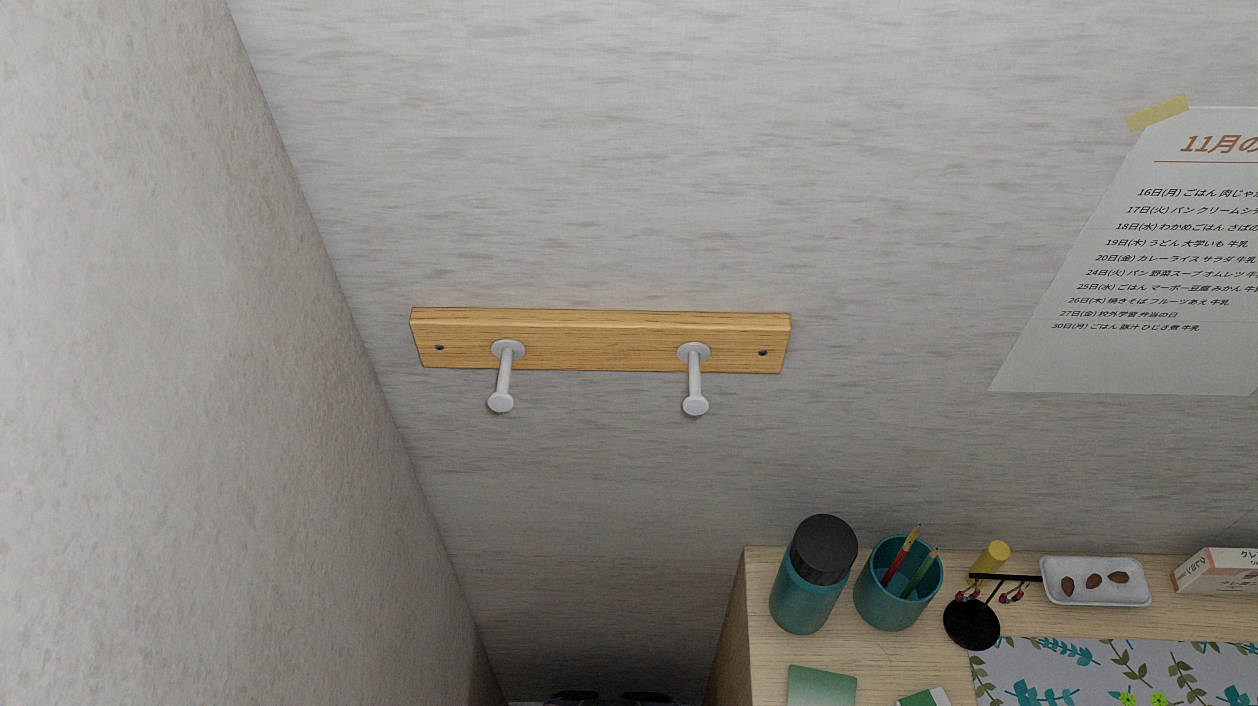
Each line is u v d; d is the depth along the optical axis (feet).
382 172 1.934
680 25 1.631
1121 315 2.279
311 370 2.020
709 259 2.143
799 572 2.915
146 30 1.332
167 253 1.397
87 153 1.194
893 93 1.746
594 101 1.772
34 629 1.107
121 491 1.285
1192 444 2.805
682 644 4.461
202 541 1.527
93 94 1.206
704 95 1.756
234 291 1.629
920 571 3.035
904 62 1.688
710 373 2.533
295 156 1.902
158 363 1.376
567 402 2.668
